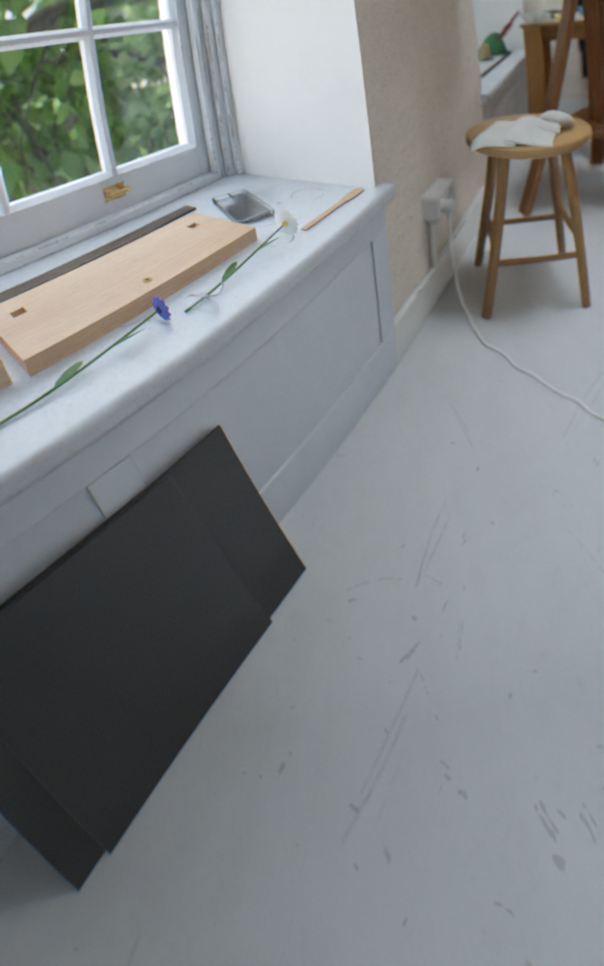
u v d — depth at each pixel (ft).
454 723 0.731
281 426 1.862
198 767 0.640
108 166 2.720
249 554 1.295
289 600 1.273
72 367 1.265
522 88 8.152
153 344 1.458
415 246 3.427
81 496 0.999
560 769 0.550
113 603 0.856
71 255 2.207
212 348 1.509
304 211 2.639
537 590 1.149
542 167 4.934
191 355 1.424
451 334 3.206
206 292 1.825
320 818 0.519
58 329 1.417
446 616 1.125
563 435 1.987
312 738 0.730
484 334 3.122
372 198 2.710
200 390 1.479
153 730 0.679
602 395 2.195
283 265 2.022
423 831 0.472
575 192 3.193
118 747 0.598
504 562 1.320
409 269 3.314
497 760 0.608
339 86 2.932
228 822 0.508
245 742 0.718
